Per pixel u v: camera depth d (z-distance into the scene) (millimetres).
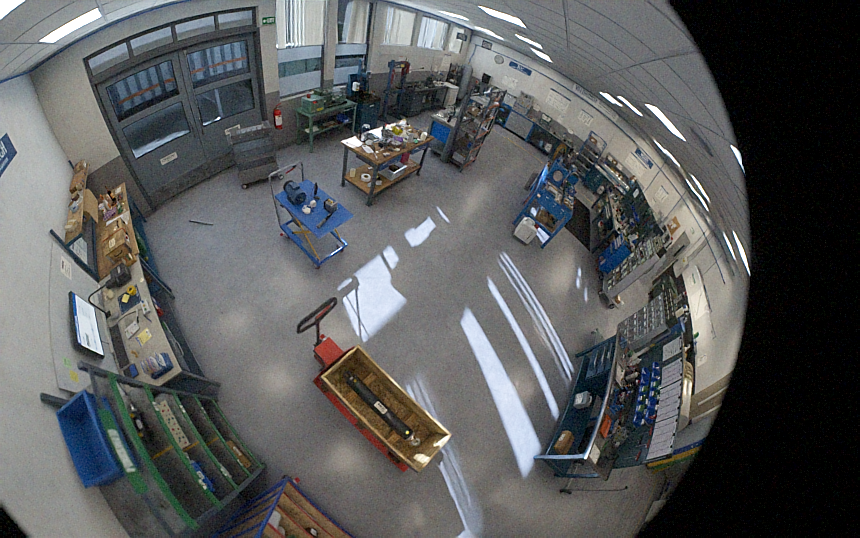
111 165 2565
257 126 3501
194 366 2082
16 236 723
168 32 1979
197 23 2151
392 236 3504
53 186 1429
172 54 2268
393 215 3765
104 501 374
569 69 3259
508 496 1339
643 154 3087
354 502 1531
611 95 2293
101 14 789
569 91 4492
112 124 2294
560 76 4442
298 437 1940
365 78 4825
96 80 1652
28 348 549
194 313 2645
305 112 4182
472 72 6793
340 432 1991
